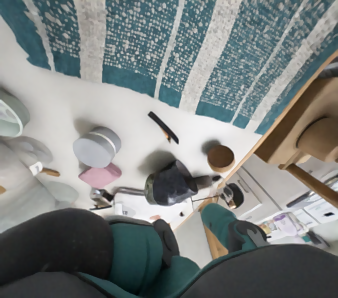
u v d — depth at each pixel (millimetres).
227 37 107
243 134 215
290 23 101
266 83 147
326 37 112
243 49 117
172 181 178
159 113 168
